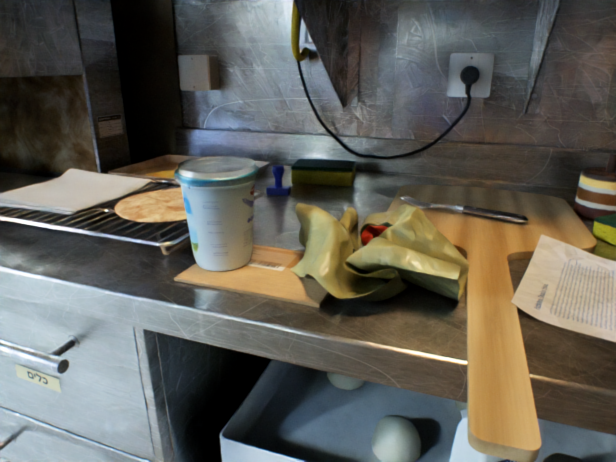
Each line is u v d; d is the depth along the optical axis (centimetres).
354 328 43.0
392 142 102.5
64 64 95.1
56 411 65.5
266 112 113.3
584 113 89.7
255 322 44.2
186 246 62.4
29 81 106.8
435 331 42.5
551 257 57.4
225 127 118.7
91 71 102.1
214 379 70.8
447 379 38.8
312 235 51.5
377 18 97.2
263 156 114.9
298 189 91.3
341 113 106.8
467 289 48.5
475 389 33.1
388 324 43.6
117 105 111.0
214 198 49.5
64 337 58.8
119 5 116.7
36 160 114.6
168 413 59.9
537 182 94.7
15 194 71.6
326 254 46.1
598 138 90.2
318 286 50.1
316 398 80.8
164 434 59.5
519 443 28.2
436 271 42.9
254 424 74.7
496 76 93.0
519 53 90.2
